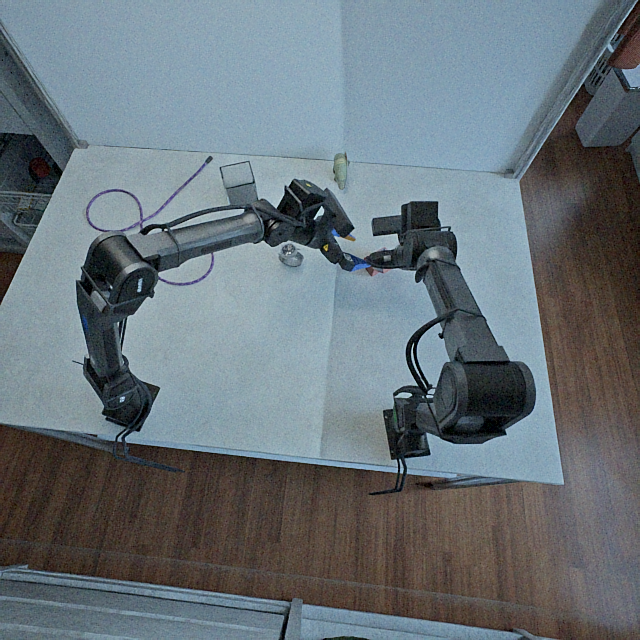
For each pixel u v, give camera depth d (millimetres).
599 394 1676
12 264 1978
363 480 1550
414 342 502
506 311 930
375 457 801
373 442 813
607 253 1964
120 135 1126
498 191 1078
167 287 967
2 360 895
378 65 873
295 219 748
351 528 1481
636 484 1532
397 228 765
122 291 533
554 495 1519
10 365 889
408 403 661
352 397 852
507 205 1058
